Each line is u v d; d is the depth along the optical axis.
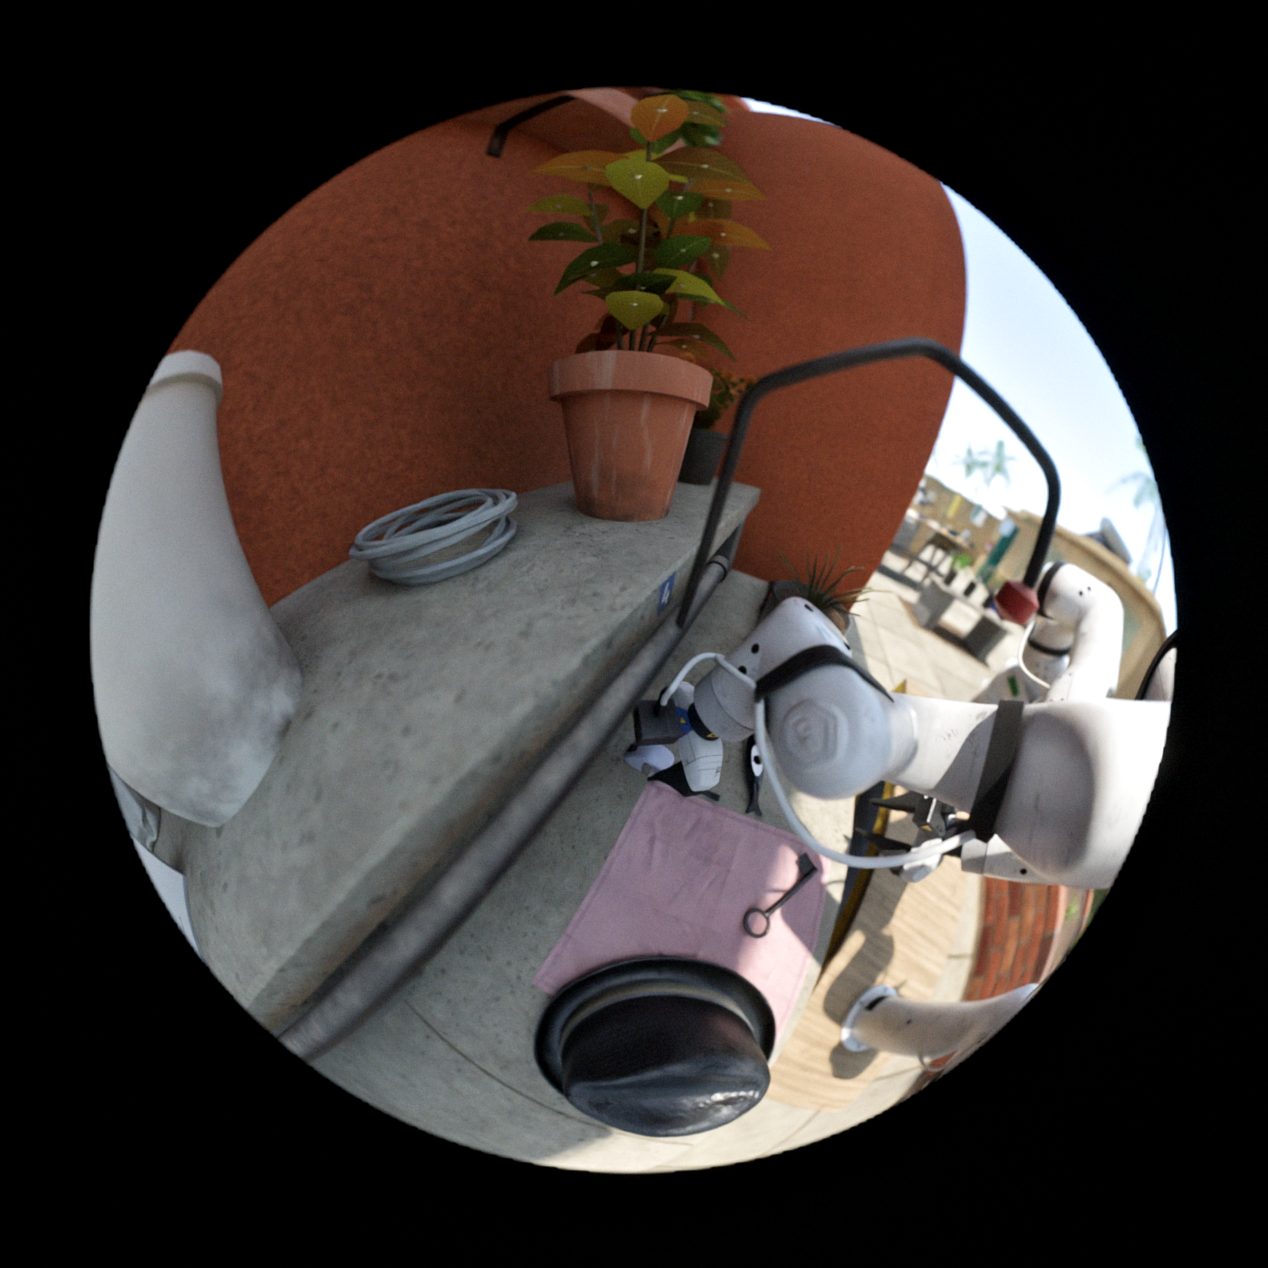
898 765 0.112
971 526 4.600
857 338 0.335
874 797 0.526
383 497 0.227
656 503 0.294
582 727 0.118
